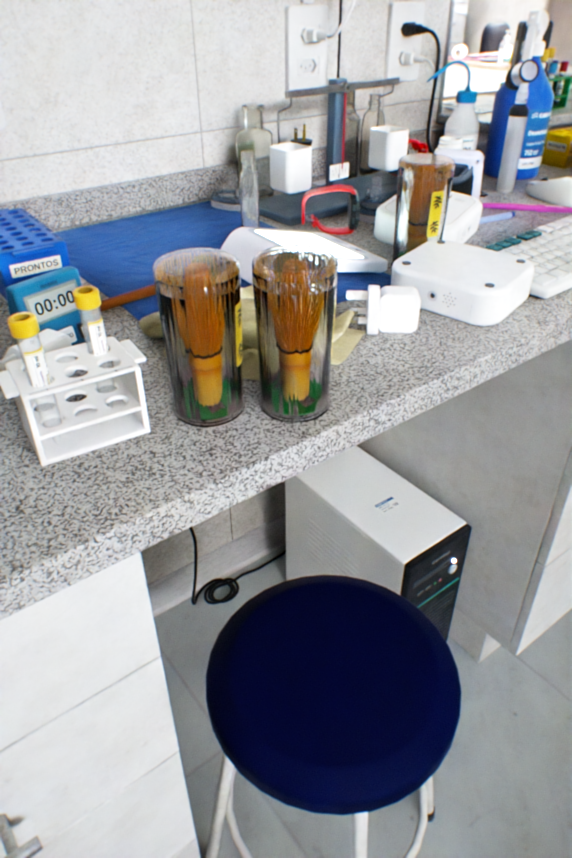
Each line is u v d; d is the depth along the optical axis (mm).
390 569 1154
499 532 1169
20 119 852
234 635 830
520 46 1416
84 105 892
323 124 1151
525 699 1291
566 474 1005
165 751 633
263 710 742
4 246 698
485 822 1103
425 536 1167
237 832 923
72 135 900
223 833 1091
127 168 969
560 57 1545
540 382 982
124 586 491
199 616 1464
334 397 549
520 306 700
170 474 464
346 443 532
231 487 469
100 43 869
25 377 461
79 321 612
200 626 1442
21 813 540
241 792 1146
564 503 1029
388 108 1225
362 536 1191
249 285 750
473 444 1143
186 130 999
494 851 1066
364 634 827
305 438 500
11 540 410
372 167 1069
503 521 1151
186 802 707
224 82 1001
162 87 946
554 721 1252
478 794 1141
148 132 964
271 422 519
